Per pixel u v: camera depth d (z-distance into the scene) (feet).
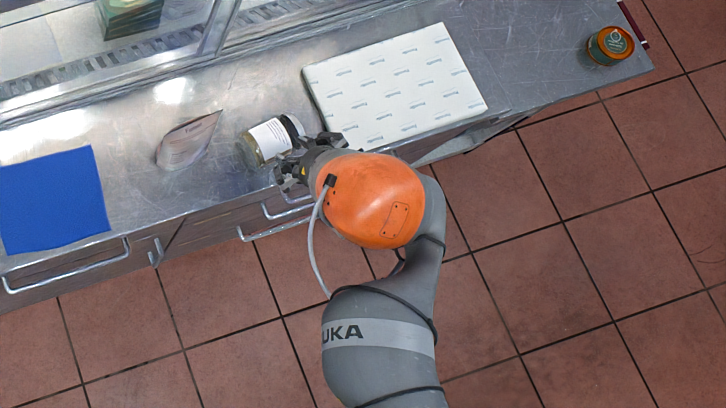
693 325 7.708
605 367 7.589
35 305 7.802
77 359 7.638
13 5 3.585
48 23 5.664
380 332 3.275
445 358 7.623
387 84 5.178
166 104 5.206
